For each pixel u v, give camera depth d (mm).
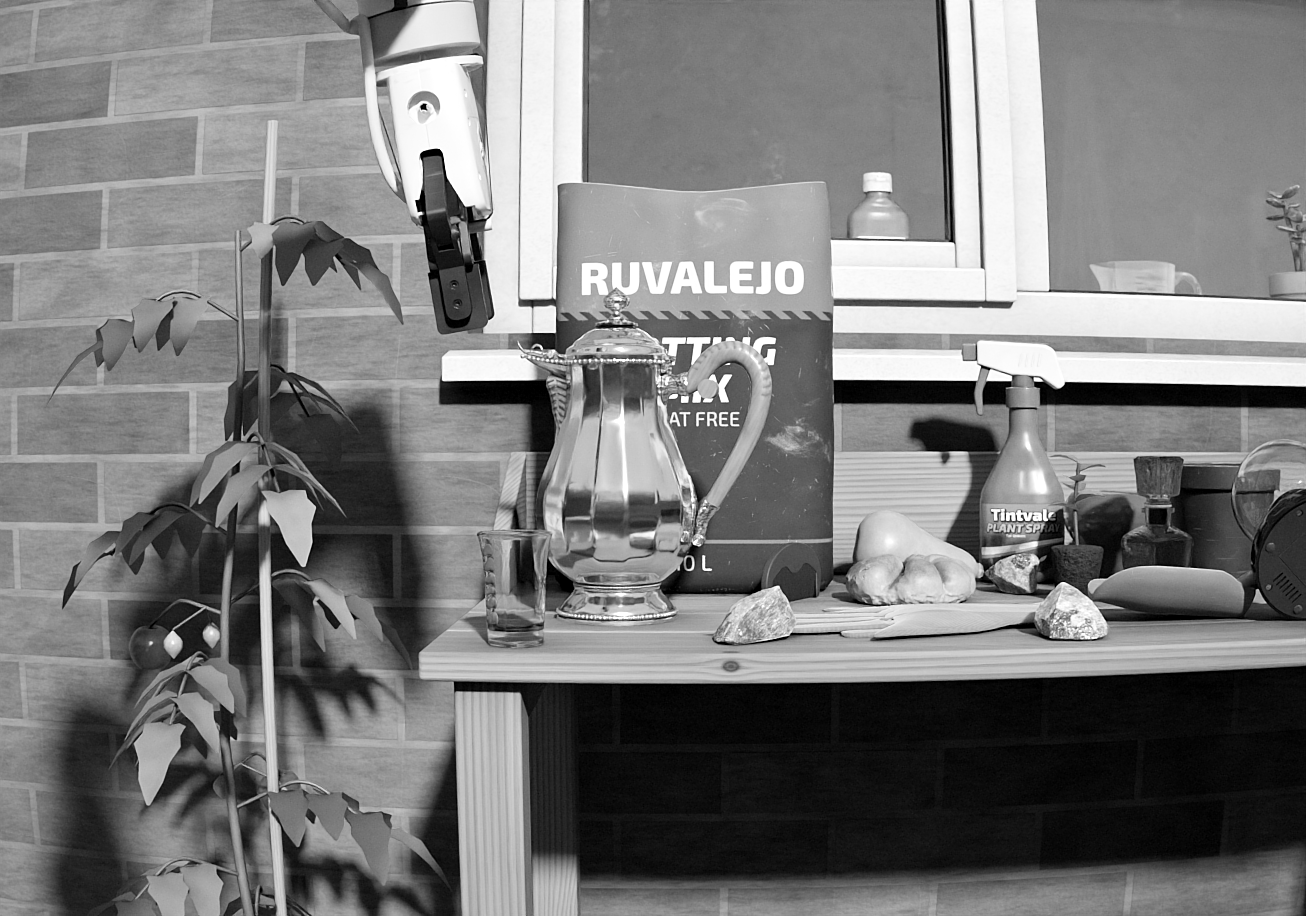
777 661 920
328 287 1470
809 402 1244
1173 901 1467
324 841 1489
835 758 1472
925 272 1544
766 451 1244
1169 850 1466
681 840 1478
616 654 924
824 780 1473
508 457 1470
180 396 1478
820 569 1234
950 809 1470
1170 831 1465
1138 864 1467
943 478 1412
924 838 1472
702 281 1241
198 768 1490
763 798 1475
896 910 1475
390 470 1474
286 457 1210
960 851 1471
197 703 1133
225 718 1245
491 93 1564
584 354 1062
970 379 1416
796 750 1472
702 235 1240
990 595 1228
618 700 1475
